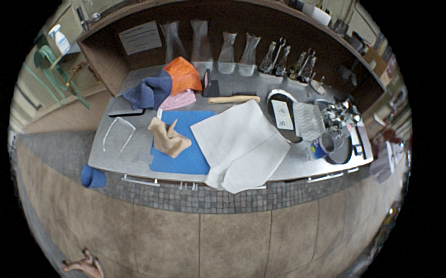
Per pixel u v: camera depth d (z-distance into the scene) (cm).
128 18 29.7
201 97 49.2
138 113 44.5
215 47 50.8
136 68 58.9
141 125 44.5
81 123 123.4
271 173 36.7
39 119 84.8
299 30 33.2
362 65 28.2
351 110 47.9
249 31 40.9
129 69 58.4
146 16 31.6
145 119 45.5
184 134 42.6
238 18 35.5
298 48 42.6
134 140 42.1
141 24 34.8
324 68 47.4
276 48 46.5
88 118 113.6
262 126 43.9
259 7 28.7
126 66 54.8
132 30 36.3
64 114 95.4
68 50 26.5
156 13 31.4
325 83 57.5
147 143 41.7
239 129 42.3
